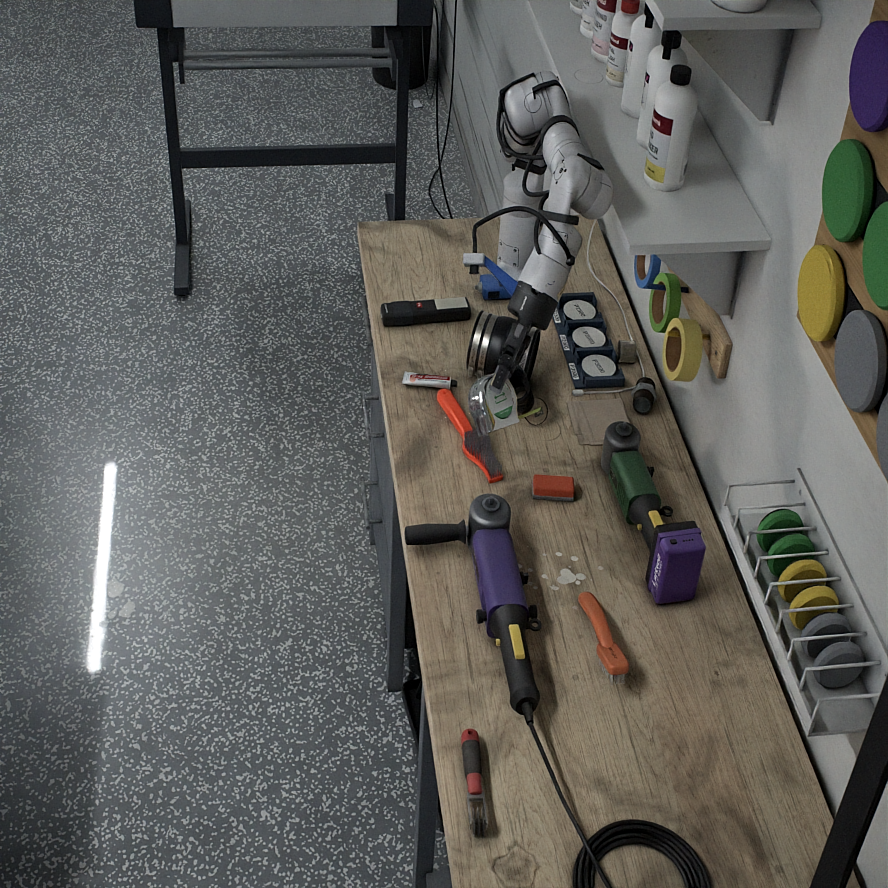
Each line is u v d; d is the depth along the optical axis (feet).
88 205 15.439
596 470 7.970
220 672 10.517
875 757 3.024
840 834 3.237
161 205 15.536
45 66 17.927
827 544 6.276
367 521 10.211
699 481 7.959
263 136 16.889
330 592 11.213
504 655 6.654
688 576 7.071
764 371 7.009
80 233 14.998
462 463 7.943
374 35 17.764
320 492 12.108
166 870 9.221
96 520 11.674
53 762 9.813
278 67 12.857
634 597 7.223
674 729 6.584
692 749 6.502
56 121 16.844
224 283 14.450
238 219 15.416
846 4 5.850
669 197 7.068
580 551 7.457
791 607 6.094
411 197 16.013
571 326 8.967
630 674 6.825
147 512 11.785
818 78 6.172
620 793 6.288
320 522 11.822
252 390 13.128
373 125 17.280
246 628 10.866
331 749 10.041
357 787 9.808
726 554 7.512
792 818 6.247
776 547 6.295
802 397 6.529
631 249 6.714
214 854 9.333
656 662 6.895
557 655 6.888
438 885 8.809
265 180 16.096
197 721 10.157
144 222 15.246
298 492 12.090
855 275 5.803
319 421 12.842
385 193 16.044
